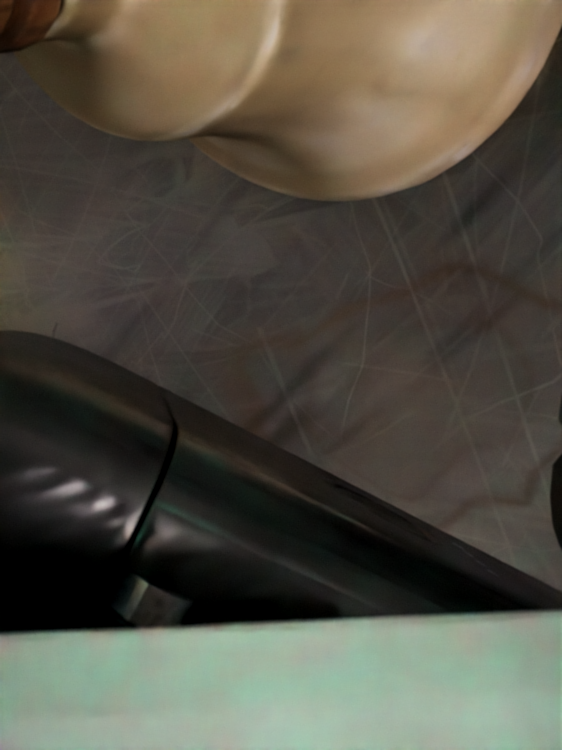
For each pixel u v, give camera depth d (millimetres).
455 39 133
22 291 216
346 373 183
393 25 124
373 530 64
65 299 211
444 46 133
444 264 164
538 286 158
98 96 116
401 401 179
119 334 207
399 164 152
